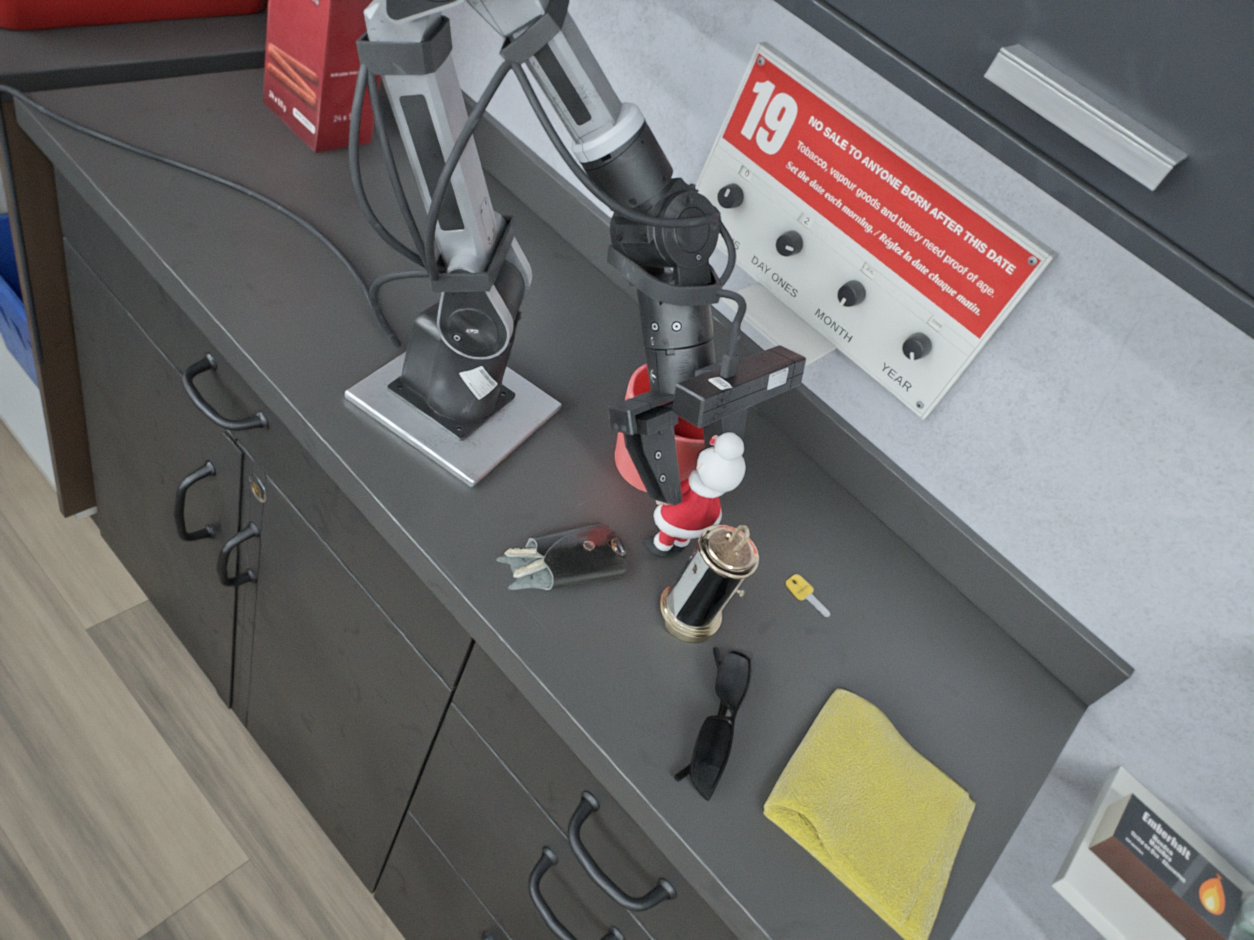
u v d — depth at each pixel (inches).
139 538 55.49
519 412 35.59
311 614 42.10
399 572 34.70
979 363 34.11
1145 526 32.41
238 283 35.63
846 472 39.18
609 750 27.94
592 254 44.03
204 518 46.57
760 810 28.30
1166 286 29.08
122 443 50.60
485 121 45.32
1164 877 32.03
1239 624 31.59
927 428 36.56
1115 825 32.95
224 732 59.19
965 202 31.55
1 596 60.12
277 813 57.08
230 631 50.34
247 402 37.78
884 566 37.27
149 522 52.93
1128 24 20.55
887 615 35.53
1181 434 30.47
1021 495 35.03
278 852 55.68
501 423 34.89
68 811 53.43
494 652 29.83
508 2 23.74
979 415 34.90
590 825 32.53
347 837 51.30
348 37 39.73
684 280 28.28
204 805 56.02
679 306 28.62
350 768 46.62
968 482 36.29
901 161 32.45
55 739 55.67
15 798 52.98
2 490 64.90
